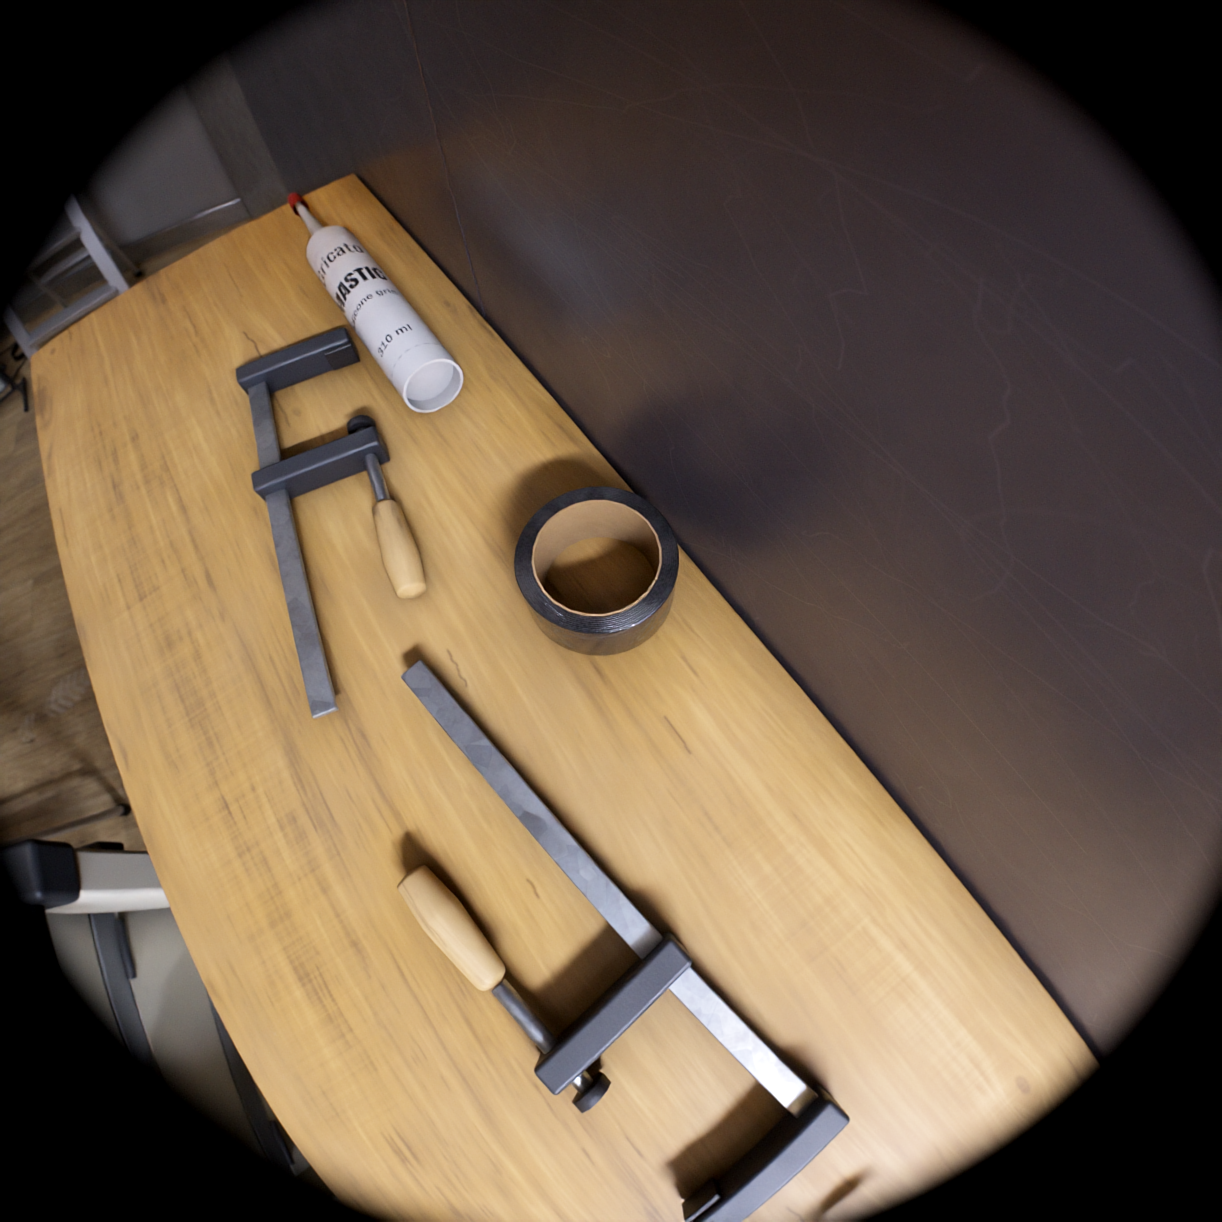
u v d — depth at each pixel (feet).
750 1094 0.922
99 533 1.374
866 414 0.628
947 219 0.422
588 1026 0.902
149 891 1.466
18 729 4.593
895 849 1.078
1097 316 0.367
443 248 1.587
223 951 1.013
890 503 0.677
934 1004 0.968
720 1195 0.801
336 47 1.325
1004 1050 0.926
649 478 1.279
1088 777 0.624
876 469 0.665
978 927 1.017
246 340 1.616
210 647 1.252
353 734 1.177
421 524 1.364
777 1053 0.948
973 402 0.503
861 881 1.058
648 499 1.359
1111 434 0.407
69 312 5.618
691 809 1.115
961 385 0.504
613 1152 0.888
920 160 0.409
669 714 1.185
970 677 0.725
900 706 0.917
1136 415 0.382
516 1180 0.867
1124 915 0.675
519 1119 0.910
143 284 1.750
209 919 1.035
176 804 1.120
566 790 1.131
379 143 1.513
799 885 1.058
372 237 1.778
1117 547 0.453
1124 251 0.325
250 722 1.187
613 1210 0.844
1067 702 0.597
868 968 0.998
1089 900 0.733
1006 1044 0.930
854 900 1.045
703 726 1.175
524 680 1.217
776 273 0.617
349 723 1.186
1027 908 0.898
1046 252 0.372
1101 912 0.720
